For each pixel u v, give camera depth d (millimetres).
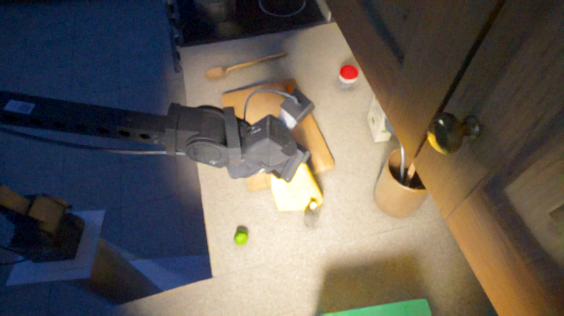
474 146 295
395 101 408
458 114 306
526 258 271
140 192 1979
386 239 886
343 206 934
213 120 537
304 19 1368
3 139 2174
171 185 2004
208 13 1315
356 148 1038
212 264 850
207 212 923
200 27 1338
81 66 2522
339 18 523
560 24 208
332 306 800
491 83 263
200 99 1142
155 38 2696
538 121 233
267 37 1312
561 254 247
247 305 800
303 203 873
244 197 947
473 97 284
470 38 274
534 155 251
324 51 1271
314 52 1268
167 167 2069
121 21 2800
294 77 1199
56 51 2602
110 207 1930
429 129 295
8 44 2629
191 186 2000
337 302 805
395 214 898
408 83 373
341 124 1087
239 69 1219
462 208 330
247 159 574
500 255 296
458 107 304
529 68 231
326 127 1081
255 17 1374
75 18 2810
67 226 876
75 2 2919
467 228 330
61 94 2376
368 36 442
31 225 754
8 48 2607
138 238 1834
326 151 1005
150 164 2080
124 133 535
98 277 1006
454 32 290
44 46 2628
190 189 1989
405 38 374
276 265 848
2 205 700
